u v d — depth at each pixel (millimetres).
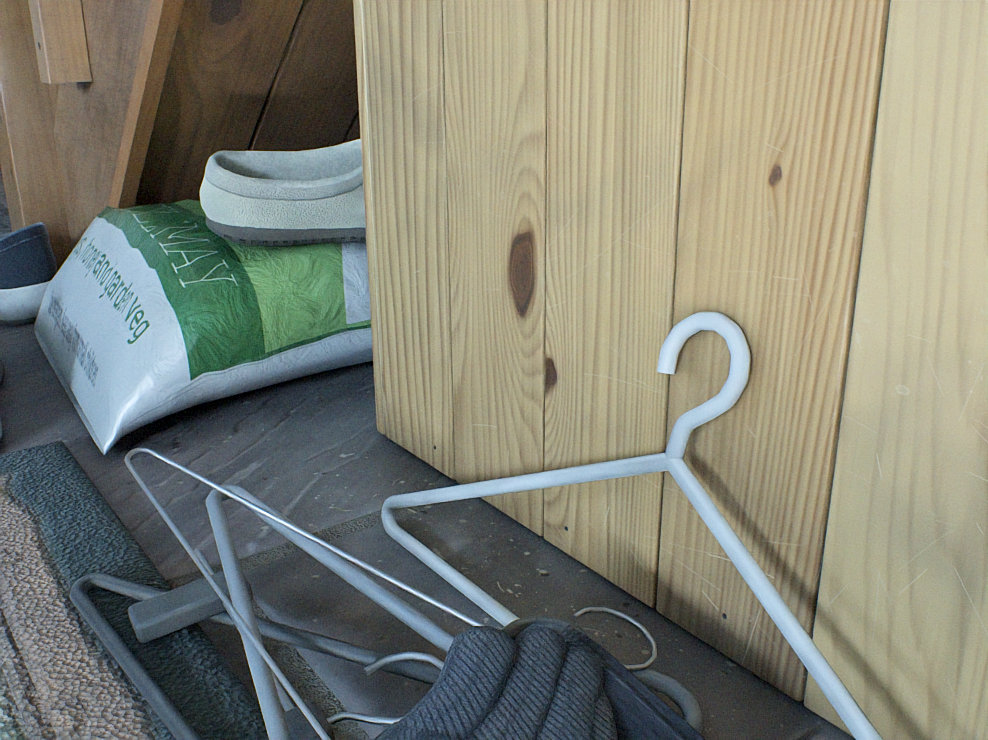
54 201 1166
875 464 382
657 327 466
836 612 414
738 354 414
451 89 563
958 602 365
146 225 826
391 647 492
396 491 658
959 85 322
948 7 319
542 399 558
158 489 663
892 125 345
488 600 519
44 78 947
